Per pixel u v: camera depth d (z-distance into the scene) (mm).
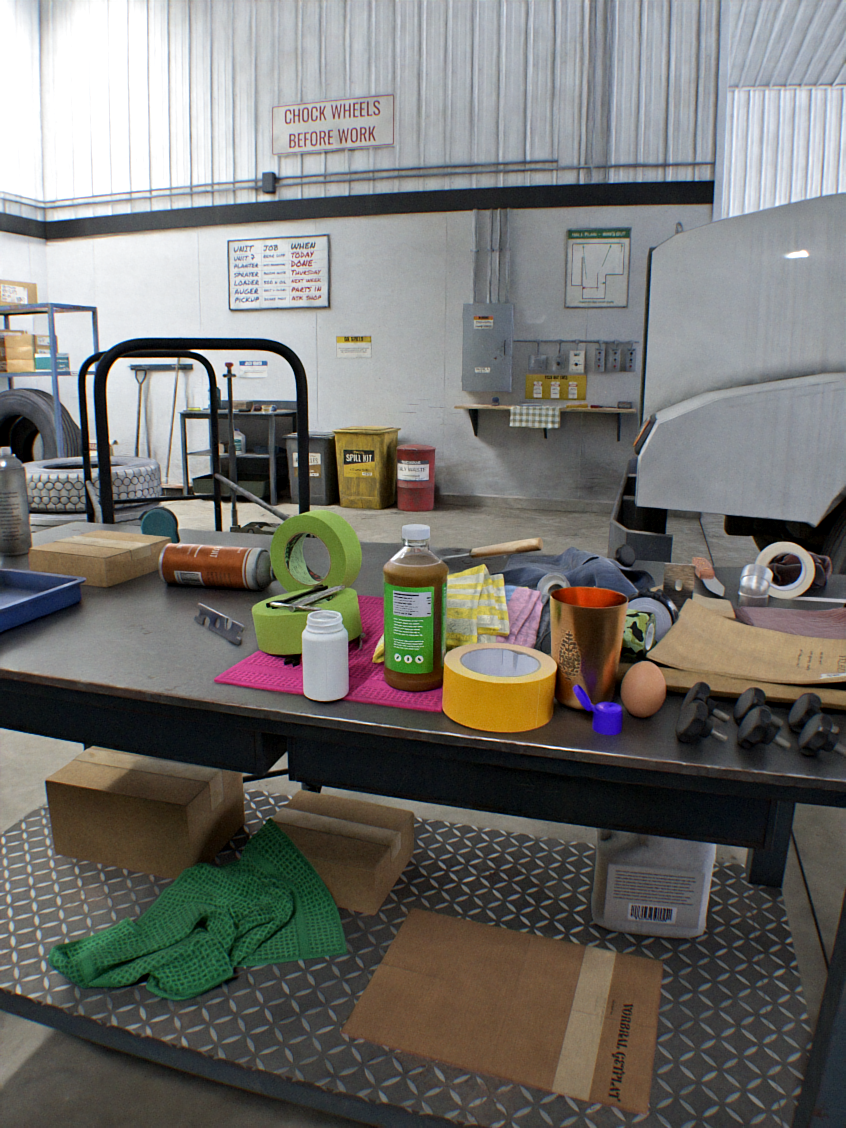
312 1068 1018
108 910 1325
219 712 908
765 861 1396
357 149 6878
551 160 6419
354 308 7195
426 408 7209
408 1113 961
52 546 1314
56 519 5129
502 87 6418
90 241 7793
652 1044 1052
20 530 1462
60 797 1442
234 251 7383
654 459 2373
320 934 1280
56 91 7553
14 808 2178
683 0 5911
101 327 7961
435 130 6663
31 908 1319
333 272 7177
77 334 8057
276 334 7455
